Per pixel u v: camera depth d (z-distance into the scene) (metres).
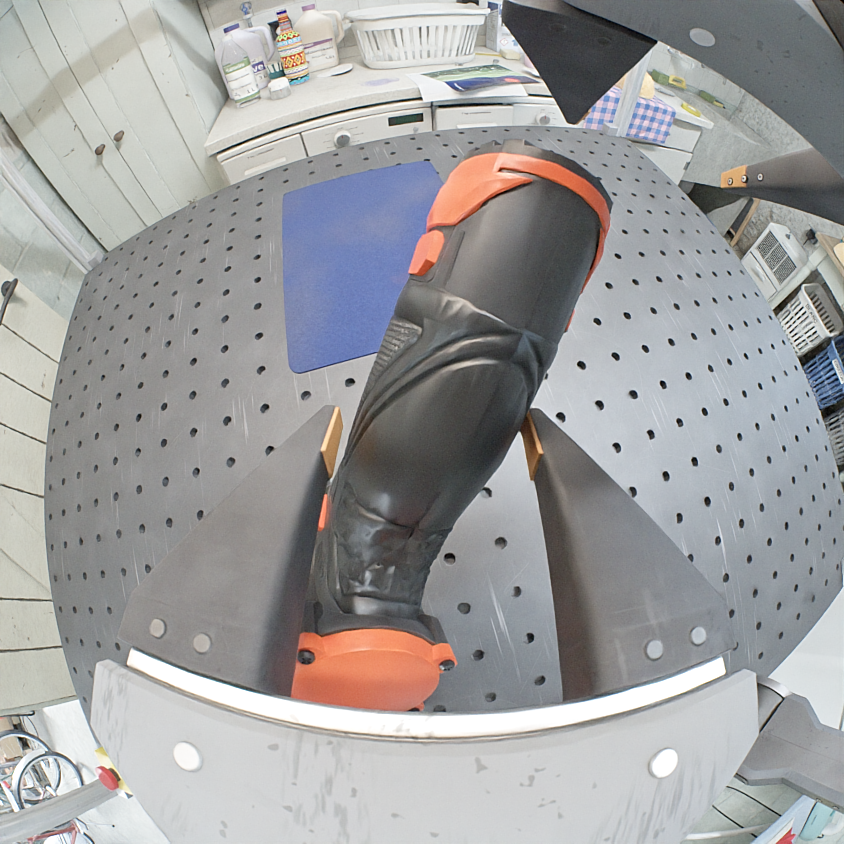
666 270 0.437
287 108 0.650
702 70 0.779
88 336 0.462
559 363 0.391
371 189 0.505
